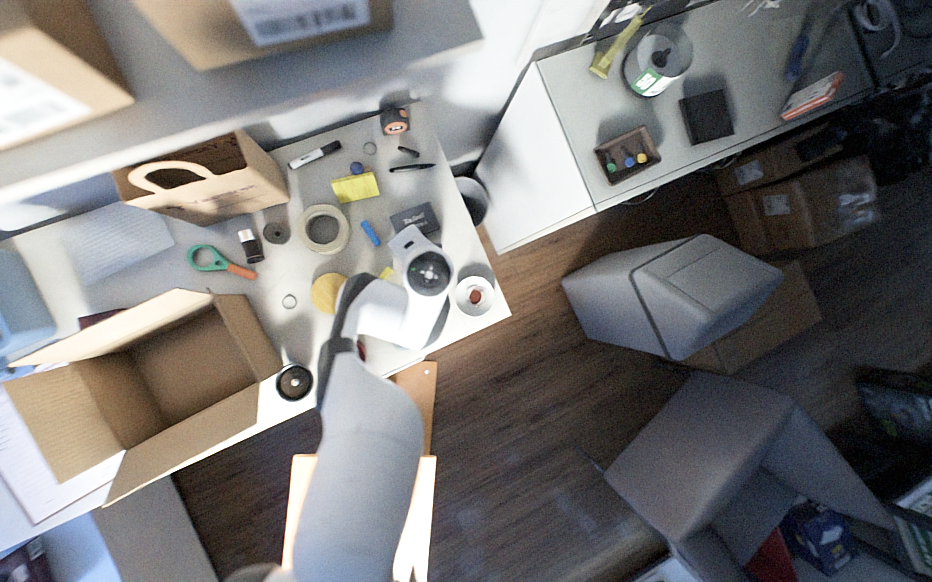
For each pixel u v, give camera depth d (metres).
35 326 0.680
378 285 0.551
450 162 1.495
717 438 1.297
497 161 1.291
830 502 1.319
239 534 1.575
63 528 1.118
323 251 0.775
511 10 0.711
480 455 1.765
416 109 0.869
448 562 1.719
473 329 0.872
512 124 1.062
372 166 0.846
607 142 0.836
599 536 1.851
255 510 1.589
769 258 2.089
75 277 0.738
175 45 0.296
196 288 0.774
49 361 0.580
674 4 0.928
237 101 0.336
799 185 1.691
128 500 1.279
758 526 1.443
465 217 0.879
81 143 0.314
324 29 0.331
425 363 1.725
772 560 1.917
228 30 0.298
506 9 0.702
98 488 0.728
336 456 0.318
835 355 2.140
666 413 1.561
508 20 0.738
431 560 1.706
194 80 0.331
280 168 0.812
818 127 1.759
